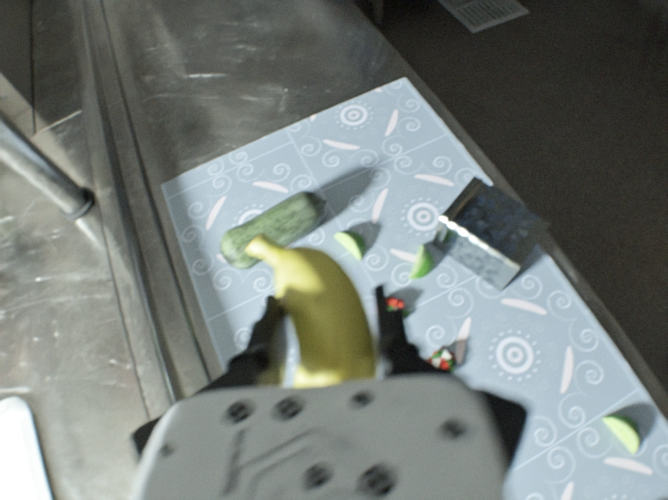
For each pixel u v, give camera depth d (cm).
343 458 10.1
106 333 45.6
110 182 55.1
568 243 141.7
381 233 53.0
